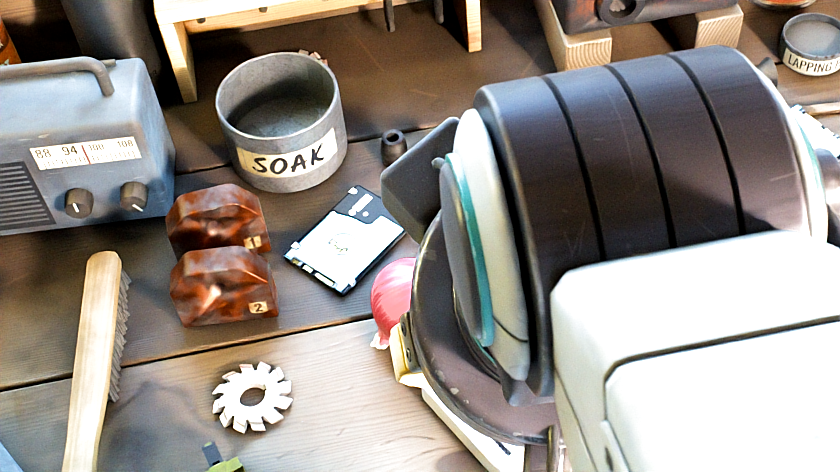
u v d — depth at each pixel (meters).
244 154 0.996
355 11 1.174
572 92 0.216
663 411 0.160
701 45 1.075
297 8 1.126
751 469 0.151
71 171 0.955
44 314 0.960
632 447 0.159
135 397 0.904
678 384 0.163
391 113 1.084
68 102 0.939
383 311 0.873
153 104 0.986
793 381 0.162
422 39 1.147
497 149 0.217
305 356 0.919
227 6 1.026
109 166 0.955
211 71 1.135
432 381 0.348
